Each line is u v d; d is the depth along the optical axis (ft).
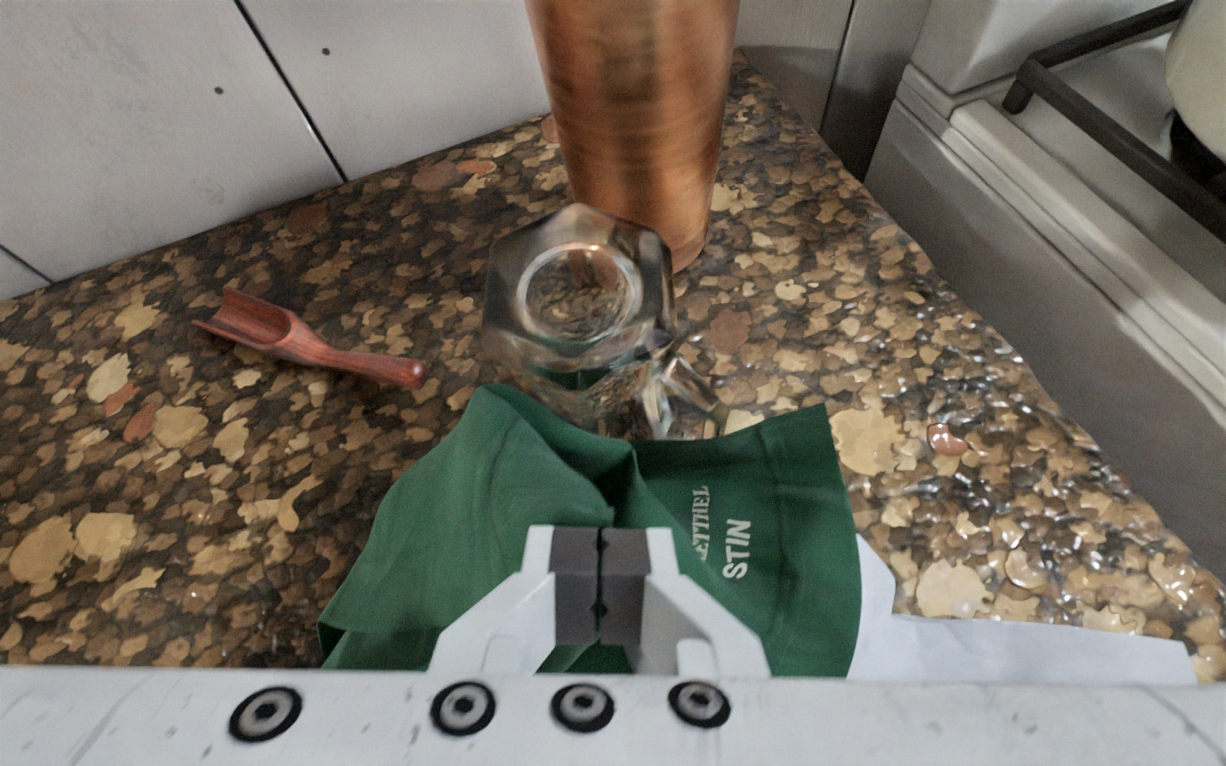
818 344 0.924
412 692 0.257
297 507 0.874
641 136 0.740
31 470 0.945
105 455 0.946
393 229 1.125
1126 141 0.982
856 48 1.446
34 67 0.883
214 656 0.784
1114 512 0.768
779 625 0.587
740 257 1.019
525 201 1.129
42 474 0.940
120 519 0.891
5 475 0.945
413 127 1.180
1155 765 0.236
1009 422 0.837
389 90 1.105
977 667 0.657
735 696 0.260
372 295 1.053
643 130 0.732
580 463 0.706
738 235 1.042
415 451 0.900
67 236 1.097
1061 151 1.101
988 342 0.899
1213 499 0.975
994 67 1.143
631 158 0.771
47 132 0.955
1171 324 0.935
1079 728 0.249
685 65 0.669
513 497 0.497
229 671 0.267
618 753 0.233
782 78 1.434
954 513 0.785
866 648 0.656
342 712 0.246
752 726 0.246
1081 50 1.116
